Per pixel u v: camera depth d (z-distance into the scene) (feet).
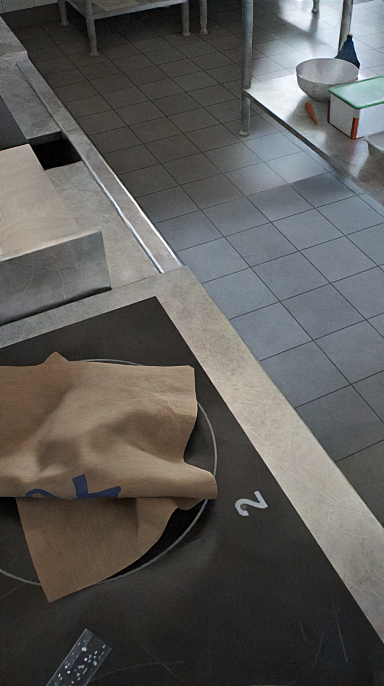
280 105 8.364
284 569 1.648
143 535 1.650
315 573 1.638
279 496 1.802
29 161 3.182
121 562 1.651
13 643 1.534
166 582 1.634
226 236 7.563
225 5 13.472
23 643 1.534
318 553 1.676
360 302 6.673
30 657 1.510
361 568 1.652
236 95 10.277
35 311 2.410
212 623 1.556
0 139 3.361
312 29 12.311
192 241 7.515
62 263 2.318
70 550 1.692
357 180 7.034
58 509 1.768
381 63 11.054
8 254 2.213
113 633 1.546
